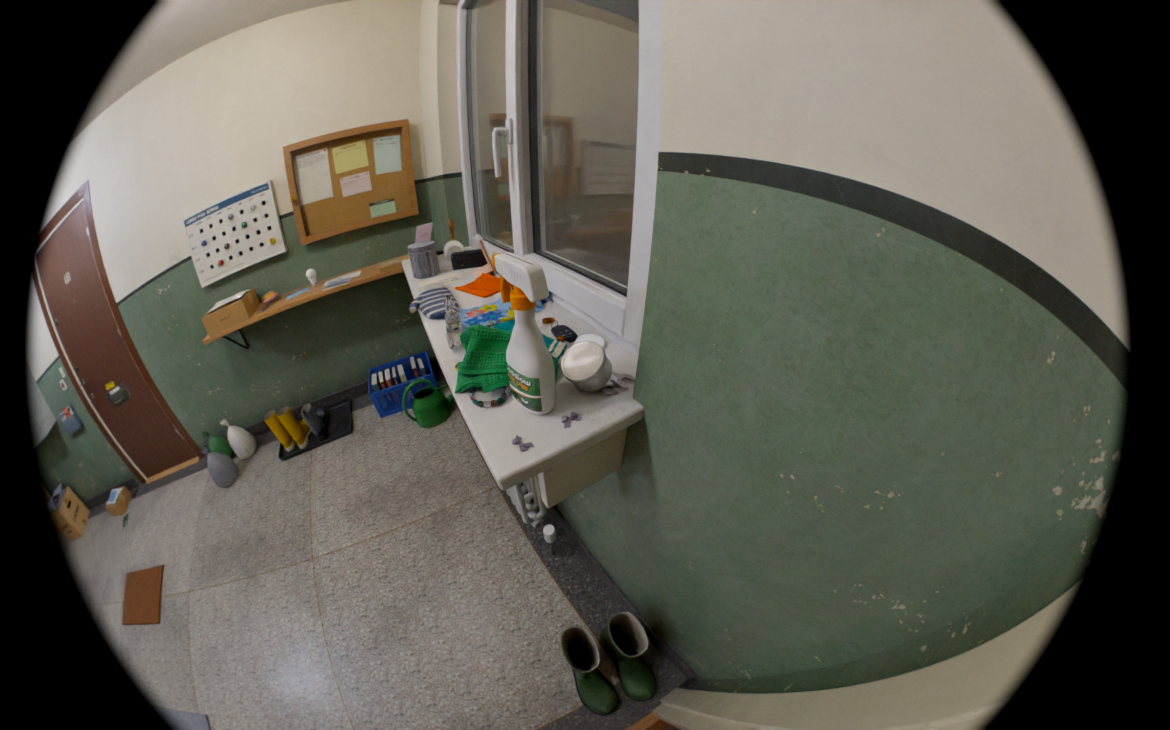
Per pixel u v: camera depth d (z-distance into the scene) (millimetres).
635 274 473
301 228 1140
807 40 113
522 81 559
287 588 733
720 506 376
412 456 1464
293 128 883
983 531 81
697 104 222
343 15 654
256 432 1402
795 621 280
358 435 1549
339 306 1517
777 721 173
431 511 1211
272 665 417
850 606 203
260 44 465
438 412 1634
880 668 125
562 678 677
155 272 614
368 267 1493
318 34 647
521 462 377
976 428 100
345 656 593
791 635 287
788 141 174
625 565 758
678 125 250
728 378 313
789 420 259
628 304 512
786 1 101
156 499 682
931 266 117
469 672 665
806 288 211
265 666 395
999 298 74
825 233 181
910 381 149
